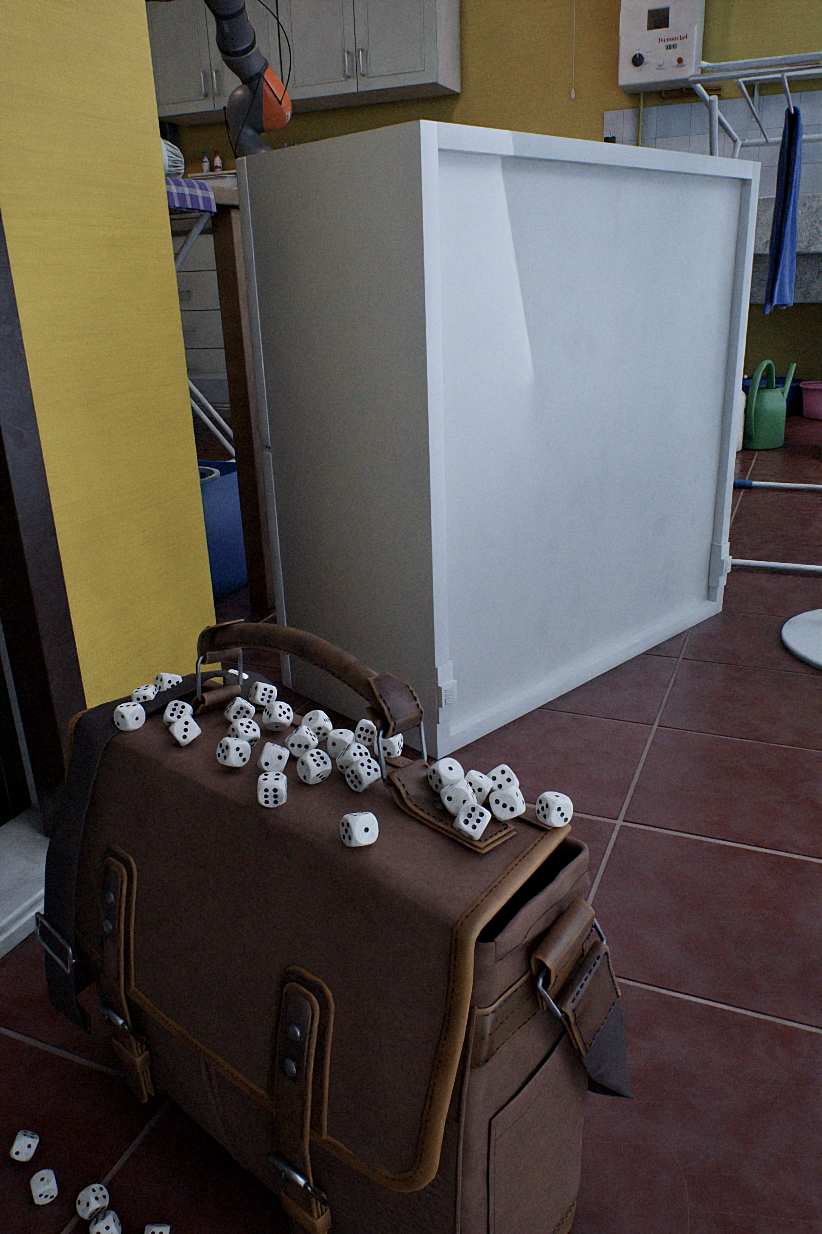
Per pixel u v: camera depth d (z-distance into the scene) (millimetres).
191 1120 700
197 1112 652
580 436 1298
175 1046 629
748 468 2896
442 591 1142
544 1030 508
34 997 828
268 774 534
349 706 1330
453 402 1103
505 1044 479
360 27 4142
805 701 1337
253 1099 573
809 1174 640
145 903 615
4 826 1042
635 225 1275
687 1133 674
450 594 1180
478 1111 468
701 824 1051
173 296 1049
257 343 1255
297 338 1191
